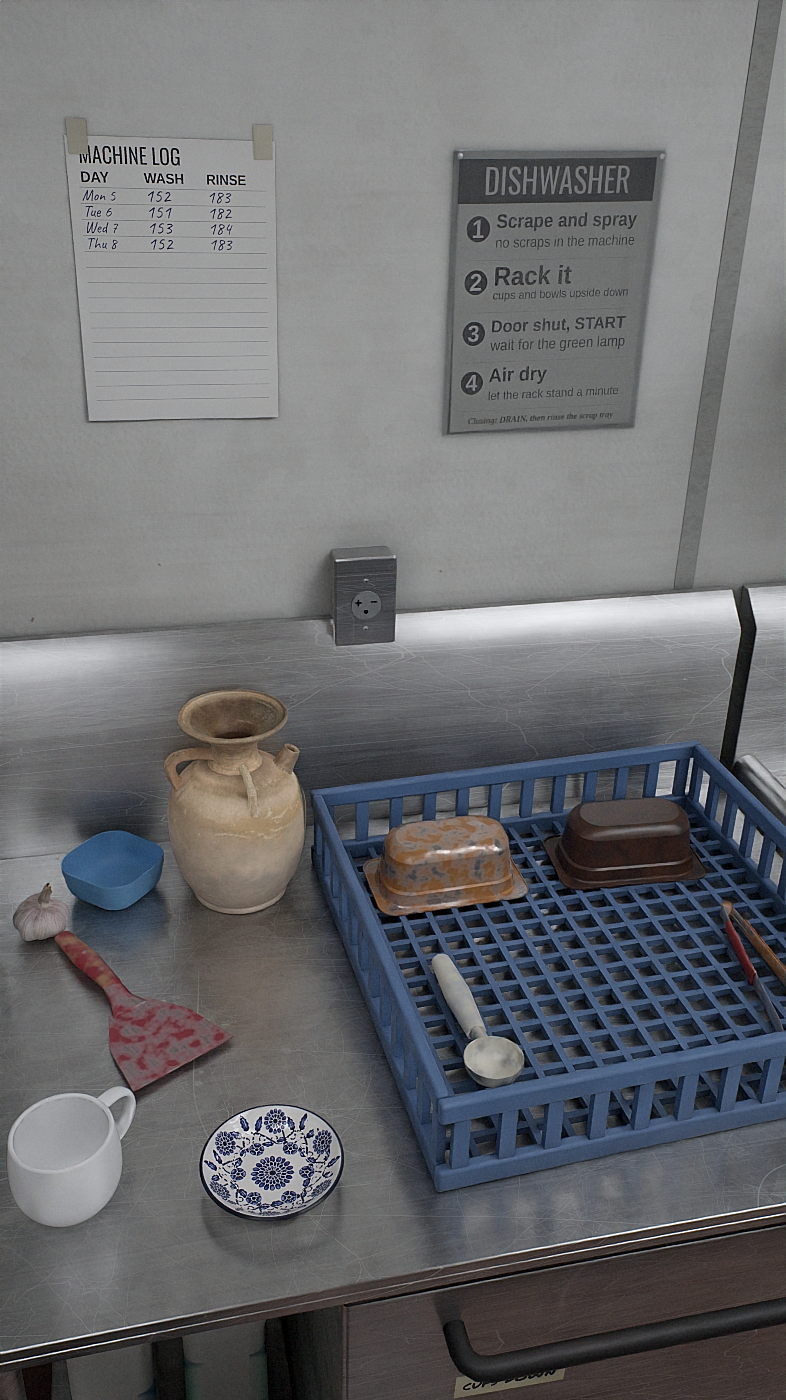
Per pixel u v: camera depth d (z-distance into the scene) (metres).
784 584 1.571
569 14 1.221
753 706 1.598
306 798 1.510
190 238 1.235
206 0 1.146
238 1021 1.219
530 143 1.267
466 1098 1.003
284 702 1.441
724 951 1.318
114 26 1.140
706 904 1.404
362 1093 1.138
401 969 1.284
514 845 1.482
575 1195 1.043
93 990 1.255
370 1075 1.158
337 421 1.356
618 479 1.465
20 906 1.319
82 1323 0.932
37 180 1.183
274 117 1.203
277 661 1.420
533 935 1.348
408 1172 1.060
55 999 1.242
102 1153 0.973
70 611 1.388
